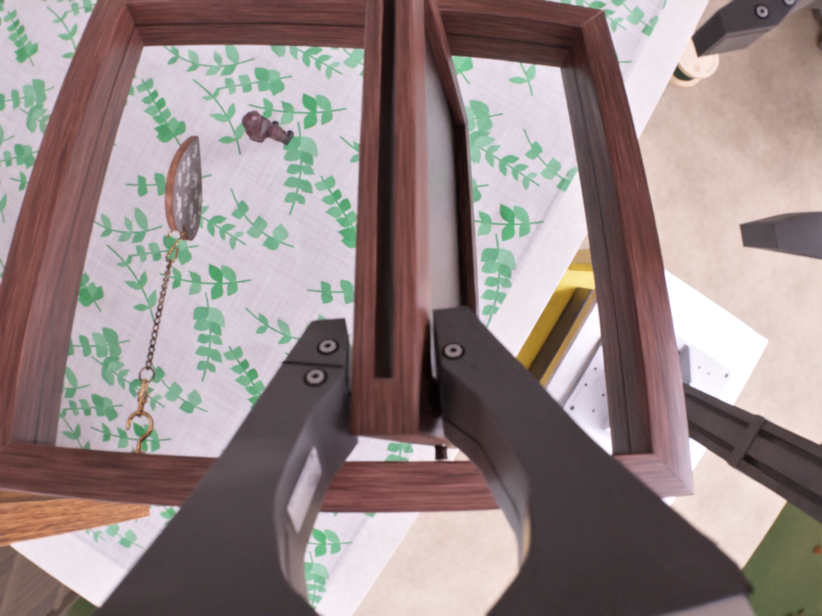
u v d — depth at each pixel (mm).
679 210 1236
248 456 93
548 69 503
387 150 141
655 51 502
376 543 546
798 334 1261
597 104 203
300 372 111
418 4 154
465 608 1325
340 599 552
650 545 73
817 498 368
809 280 1249
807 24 1189
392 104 150
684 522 76
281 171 513
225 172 513
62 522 373
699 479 1294
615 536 75
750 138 1219
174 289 523
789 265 1246
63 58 502
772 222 148
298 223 517
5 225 517
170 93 506
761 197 1231
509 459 95
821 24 1171
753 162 1224
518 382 104
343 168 513
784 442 438
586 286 1103
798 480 389
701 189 1231
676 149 1223
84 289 523
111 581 554
